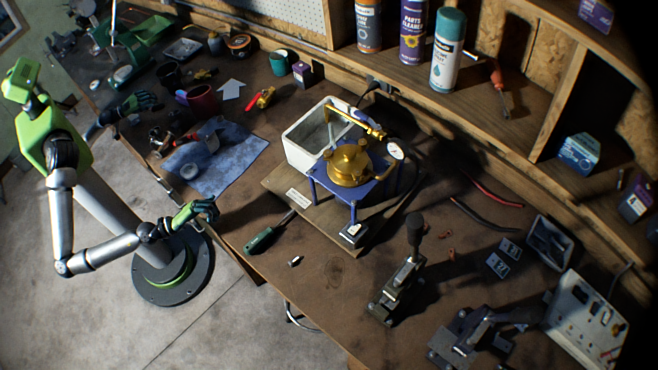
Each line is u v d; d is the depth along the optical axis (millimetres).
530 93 687
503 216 974
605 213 494
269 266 1046
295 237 1079
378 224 1031
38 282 2243
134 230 1030
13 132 2895
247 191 1196
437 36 623
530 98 679
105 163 2723
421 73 769
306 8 1151
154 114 1502
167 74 1522
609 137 575
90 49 2025
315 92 1384
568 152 550
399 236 1018
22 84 846
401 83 761
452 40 599
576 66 372
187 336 1881
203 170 1276
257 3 1325
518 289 848
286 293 994
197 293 1998
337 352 1705
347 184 913
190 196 1229
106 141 2866
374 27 763
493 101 692
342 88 1372
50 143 956
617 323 625
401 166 943
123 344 1905
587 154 507
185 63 1669
